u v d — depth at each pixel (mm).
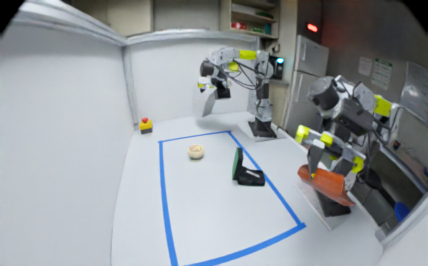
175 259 295
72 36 146
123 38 440
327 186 186
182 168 548
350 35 987
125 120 647
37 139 117
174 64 713
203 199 440
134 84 705
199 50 699
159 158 595
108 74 414
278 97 1541
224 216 394
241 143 689
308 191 443
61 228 144
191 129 799
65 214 166
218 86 586
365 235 281
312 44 1078
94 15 598
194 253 310
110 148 441
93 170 308
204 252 313
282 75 1471
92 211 263
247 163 574
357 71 1197
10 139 59
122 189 456
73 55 178
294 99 1496
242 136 742
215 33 628
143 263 276
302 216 380
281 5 942
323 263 257
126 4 667
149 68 680
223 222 379
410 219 139
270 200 434
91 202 269
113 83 476
